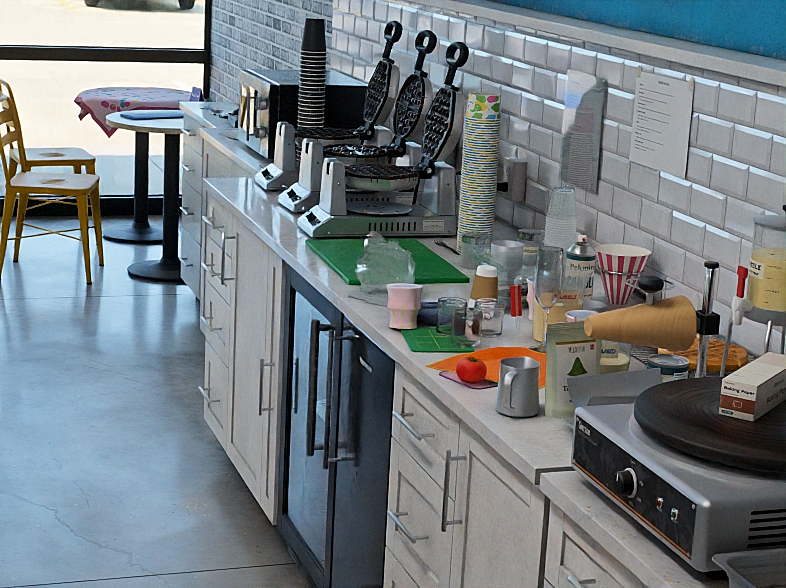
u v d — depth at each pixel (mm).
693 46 3641
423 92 4607
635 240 3823
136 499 4823
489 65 4677
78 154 8244
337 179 4249
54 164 8021
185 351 6399
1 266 7361
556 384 2853
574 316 3270
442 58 5052
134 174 8389
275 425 4343
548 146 4292
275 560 4434
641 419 2348
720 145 3432
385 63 4972
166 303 7125
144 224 8432
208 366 5178
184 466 5120
